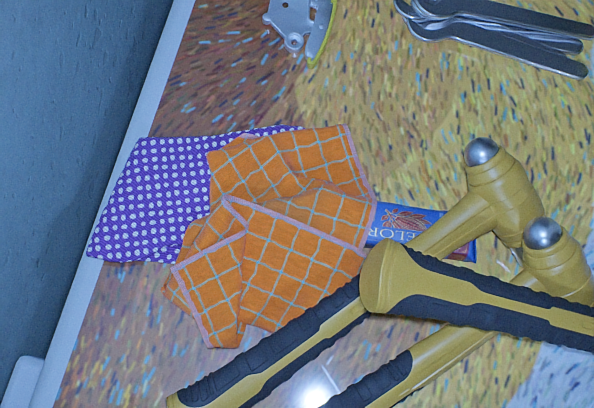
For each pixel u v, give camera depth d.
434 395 0.549
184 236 0.565
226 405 0.514
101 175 0.875
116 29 0.802
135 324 0.565
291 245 0.559
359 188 0.580
